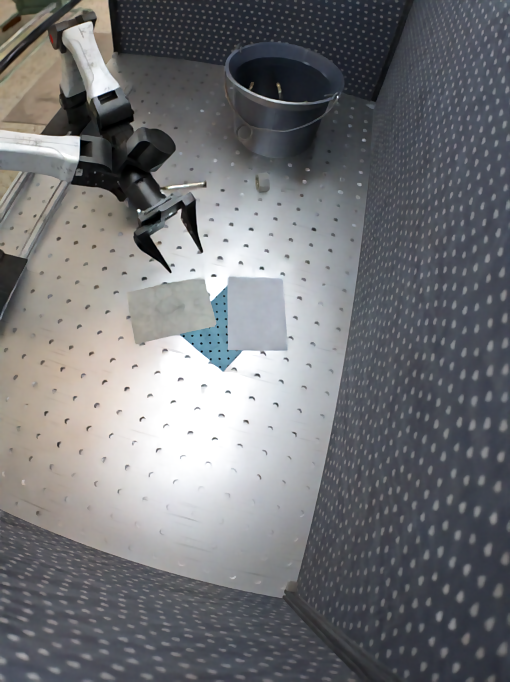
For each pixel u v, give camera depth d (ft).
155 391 2.863
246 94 3.165
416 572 1.132
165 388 2.878
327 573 1.947
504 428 0.956
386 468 1.692
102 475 2.611
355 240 3.490
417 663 0.874
